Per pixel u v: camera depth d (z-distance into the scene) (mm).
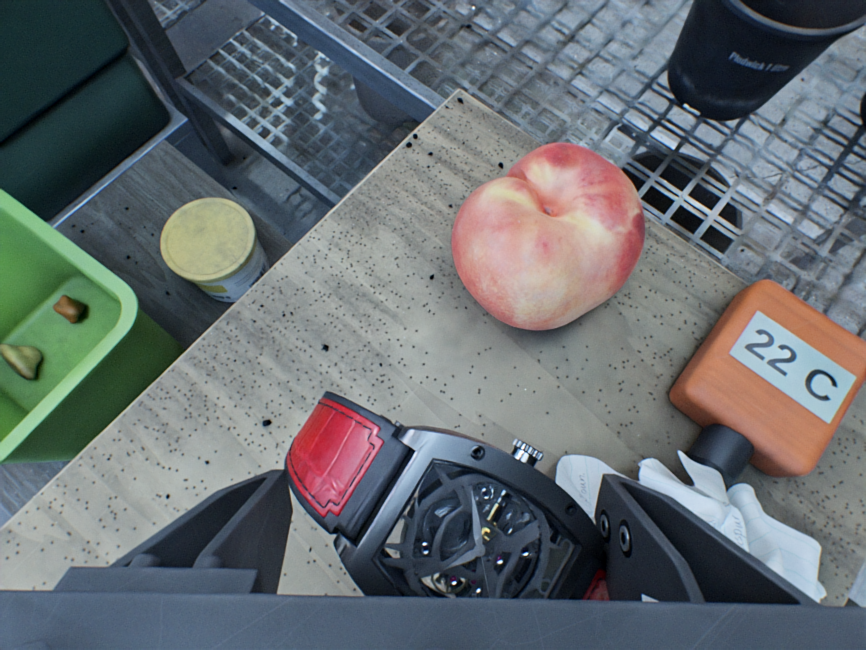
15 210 449
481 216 235
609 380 283
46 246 526
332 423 120
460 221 247
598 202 226
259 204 1136
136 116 647
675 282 303
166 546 102
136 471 261
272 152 880
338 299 293
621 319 294
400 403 276
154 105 658
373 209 311
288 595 55
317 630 52
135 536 252
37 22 497
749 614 53
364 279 297
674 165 469
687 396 258
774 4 458
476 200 241
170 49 880
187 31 1280
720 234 726
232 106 1214
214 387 276
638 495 114
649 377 284
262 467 264
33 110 543
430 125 332
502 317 248
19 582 244
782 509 264
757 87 426
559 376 283
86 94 581
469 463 107
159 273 595
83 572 62
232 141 1184
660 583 89
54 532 251
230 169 1161
